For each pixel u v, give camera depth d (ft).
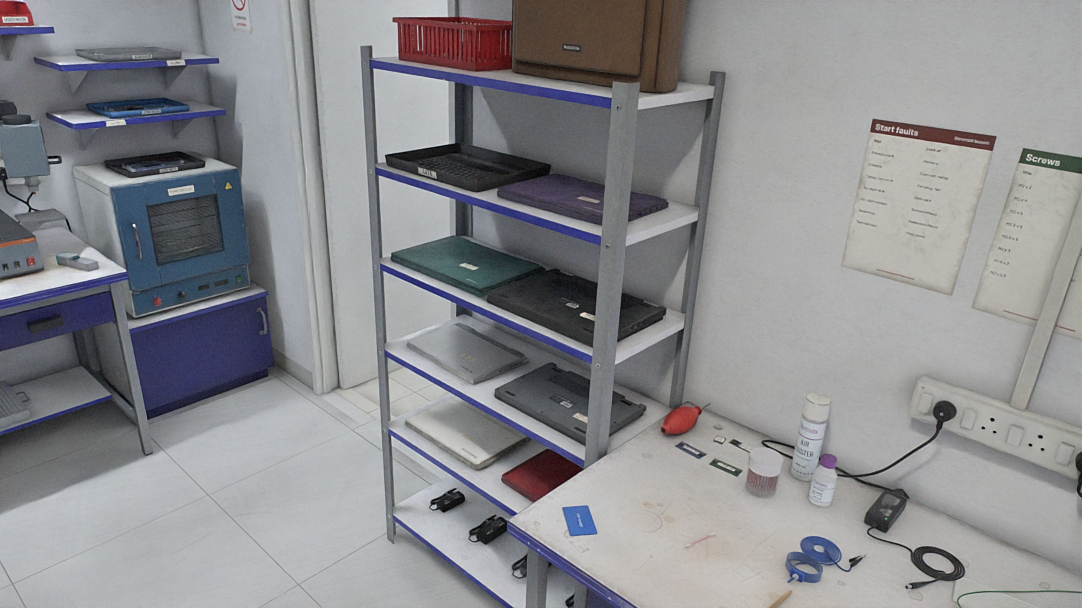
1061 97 3.919
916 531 4.777
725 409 5.948
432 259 6.656
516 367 6.879
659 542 4.597
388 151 10.200
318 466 9.262
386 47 9.684
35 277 8.096
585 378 6.579
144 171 9.198
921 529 4.796
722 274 5.630
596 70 4.928
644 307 5.815
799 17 4.730
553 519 4.759
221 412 10.309
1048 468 4.343
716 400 5.985
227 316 10.285
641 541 4.600
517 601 6.853
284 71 9.027
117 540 7.951
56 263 8.488
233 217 9.923
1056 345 4.243
